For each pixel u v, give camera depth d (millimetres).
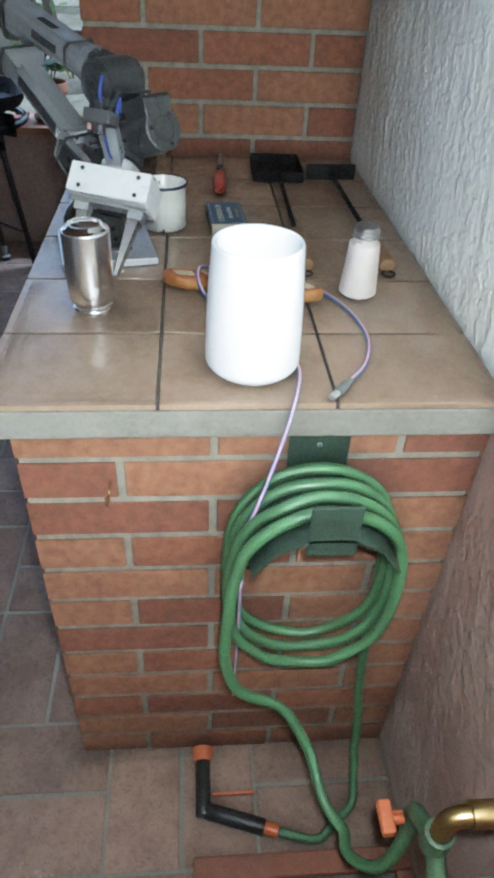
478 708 893
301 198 1332
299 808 1255
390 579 899
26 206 3206
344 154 1562
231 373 777
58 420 759
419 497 913
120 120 908
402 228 1193
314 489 803
